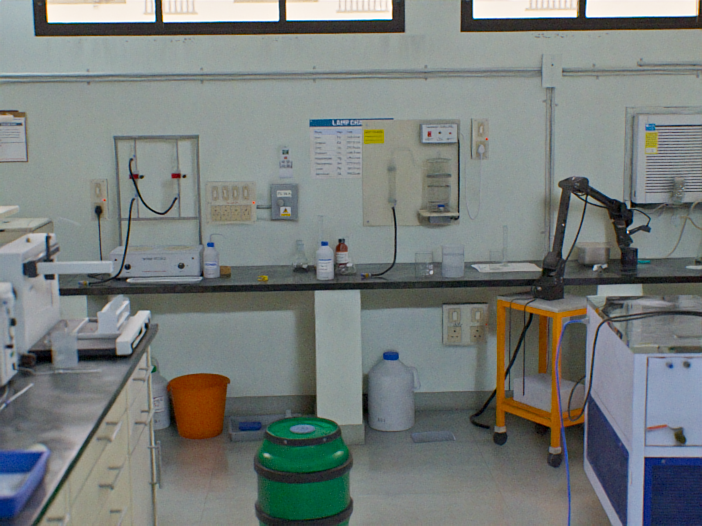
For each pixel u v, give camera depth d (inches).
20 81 203.84
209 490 175.97
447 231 212.41
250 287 191.21
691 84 209.82
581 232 213.52
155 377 207.87
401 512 165.75
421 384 217.07
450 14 205.89
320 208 210.70
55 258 141.26
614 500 146.81
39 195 208.13
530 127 209.87
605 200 198.51
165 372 214.58
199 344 213.96
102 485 109.05
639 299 162.20
